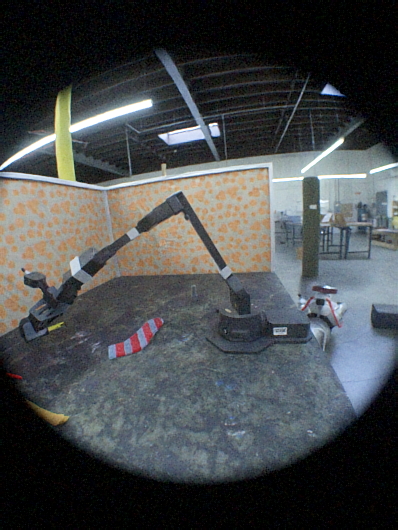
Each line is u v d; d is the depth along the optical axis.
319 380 0.367
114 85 4.090
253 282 1.017
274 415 0.308
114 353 0.512
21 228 0.735
